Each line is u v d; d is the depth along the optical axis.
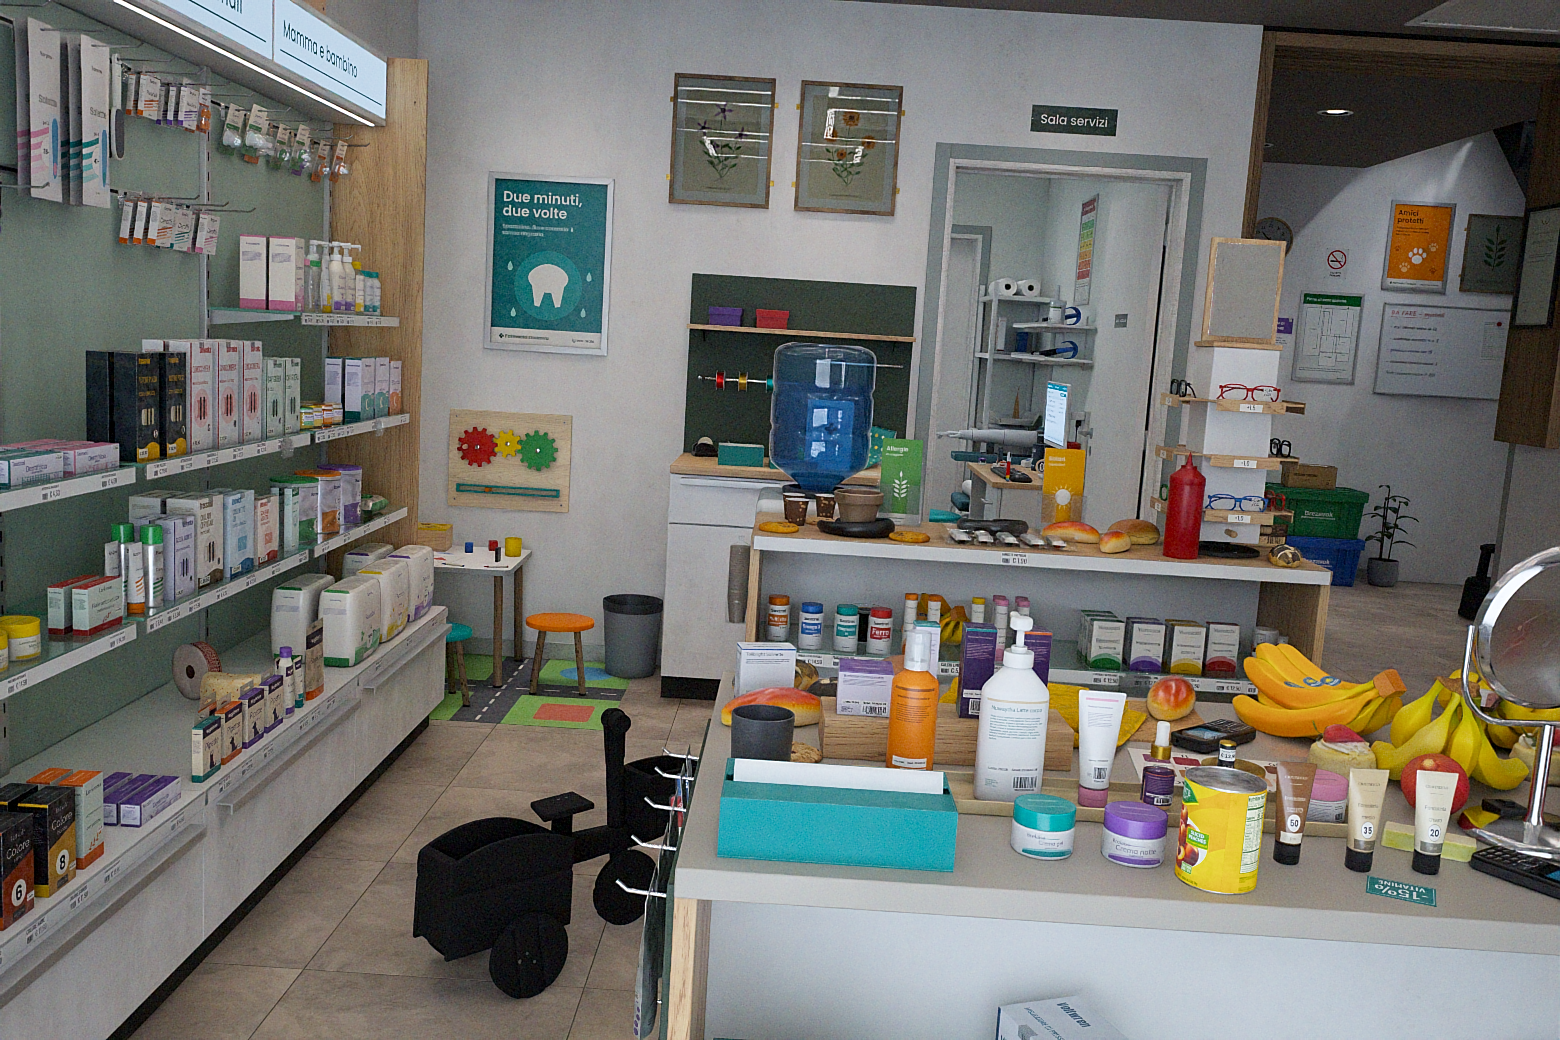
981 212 9.008
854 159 5.423
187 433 2.942
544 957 2.868
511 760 4.379
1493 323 9.035
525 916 2.835
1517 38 5.292
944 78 5.379
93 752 2.946
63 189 2.822
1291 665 1.911
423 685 4.397
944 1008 1.631
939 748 1.636
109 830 2.523
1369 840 1.365
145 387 2.728
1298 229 8.985
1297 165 8.928
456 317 5.546
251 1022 2.689
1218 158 5.402
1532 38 5.278
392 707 4.061
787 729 1.521
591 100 5.416
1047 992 1.626
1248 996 1.622
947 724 1.633
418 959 2.994
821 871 1.289
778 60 5.382
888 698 1.642
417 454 4.566
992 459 7.735
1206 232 5.443
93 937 2.341
